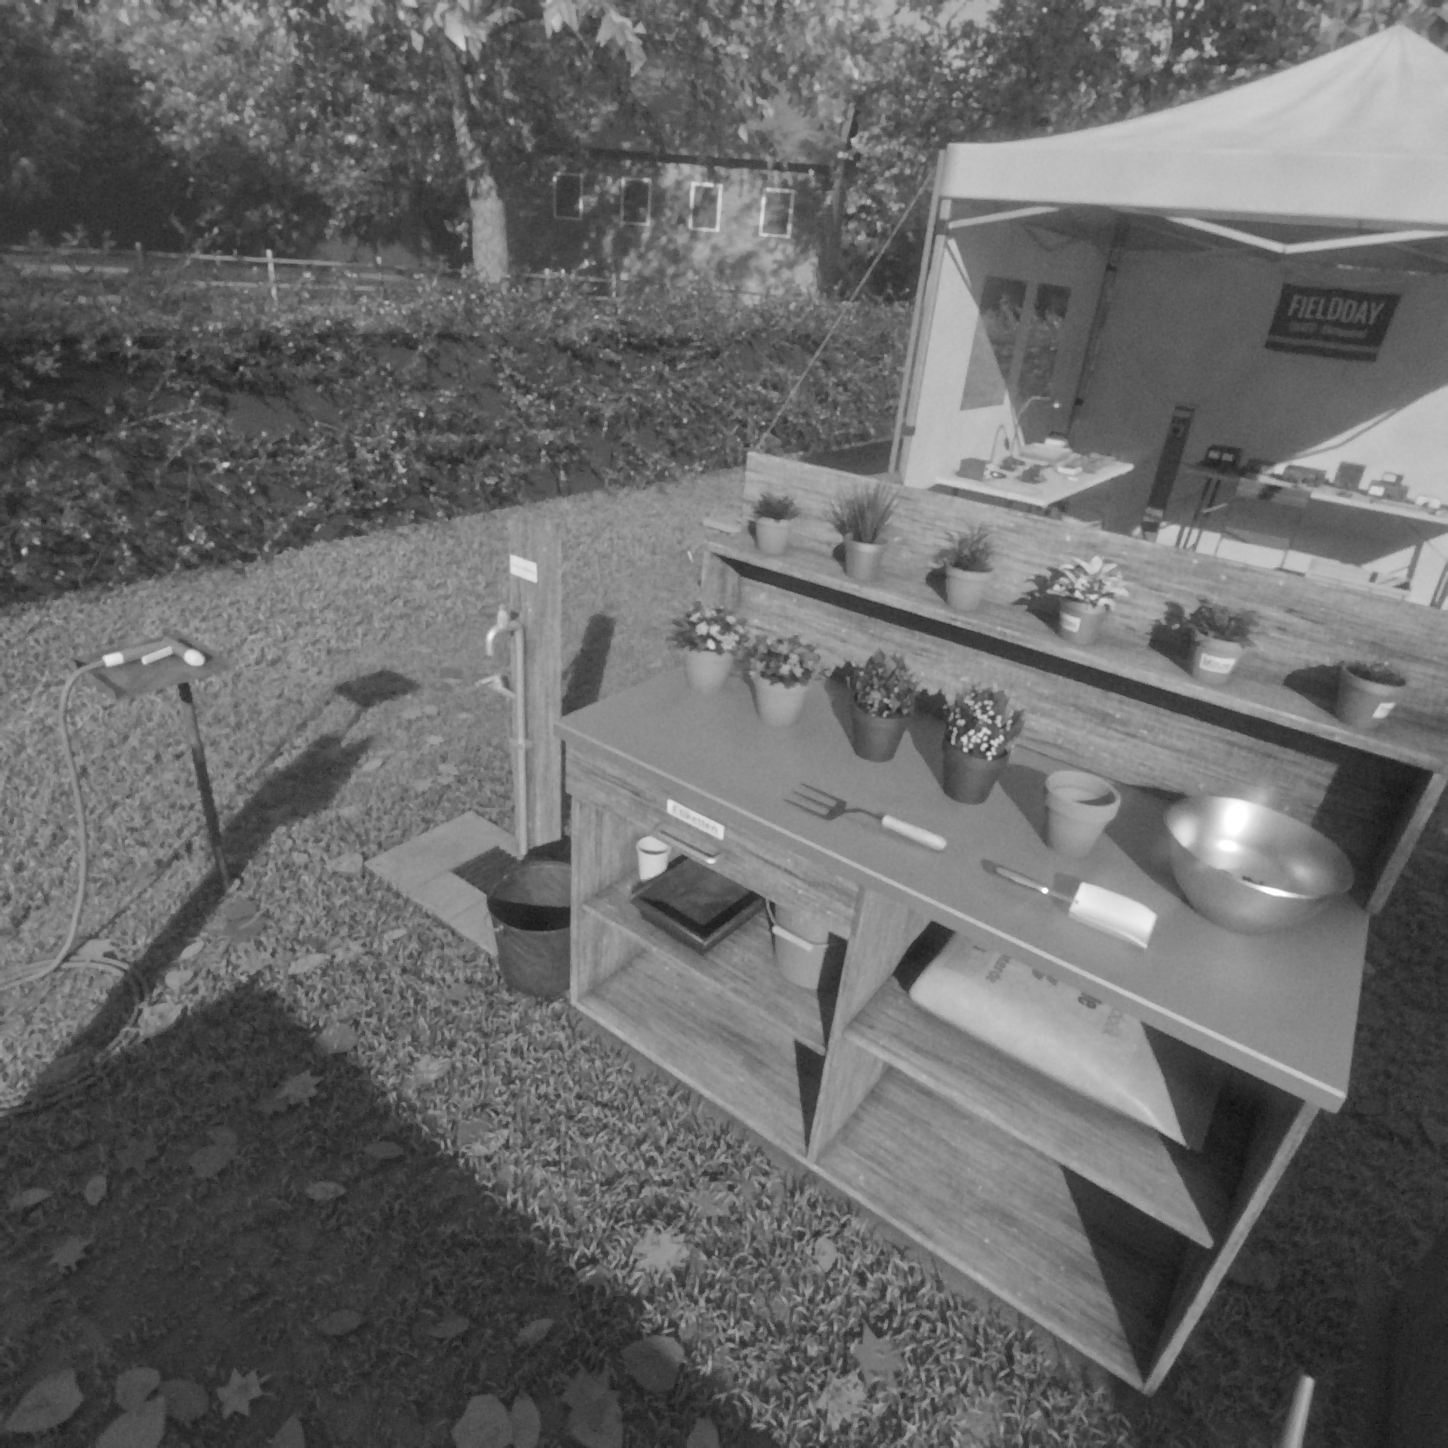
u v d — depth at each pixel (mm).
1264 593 1481
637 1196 1796
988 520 1726
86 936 2299
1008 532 1710
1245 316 6129
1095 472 5467
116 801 2818
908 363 4547
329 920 2441
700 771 1635
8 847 2539
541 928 2406
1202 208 3617
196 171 46643
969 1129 1891
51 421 4030
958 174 4127
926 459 5078
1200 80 12813
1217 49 16652
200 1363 1451
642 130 15685
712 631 1845
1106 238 6276
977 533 1681
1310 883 1364
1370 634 1408
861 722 1687
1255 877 1431
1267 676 1518
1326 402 6005
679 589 5106
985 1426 1471
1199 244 6110
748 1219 1771
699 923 1971
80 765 2983
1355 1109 2112
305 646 4019
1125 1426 1485
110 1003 2112
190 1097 1904
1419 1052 2301
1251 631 1435
